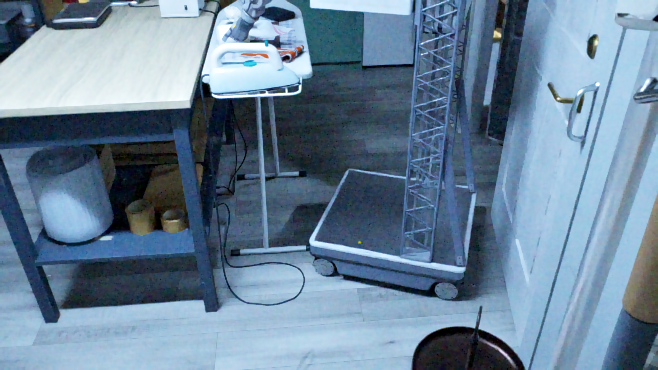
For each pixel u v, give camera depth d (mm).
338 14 3980
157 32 2187
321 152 3193
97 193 2006
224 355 1967
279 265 2372
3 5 4252
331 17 3987
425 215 2360
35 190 1891
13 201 1814
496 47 3597
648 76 343
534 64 2007
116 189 2331
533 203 1914
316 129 3437
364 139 3323
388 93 3894
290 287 2258
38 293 2012
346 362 1938
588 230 1246
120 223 2129
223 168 3051
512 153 2279
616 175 383
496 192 2535
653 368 714
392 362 1937
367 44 4140
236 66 1708
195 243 1958
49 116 1661
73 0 2429
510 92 3032
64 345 2006
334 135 3368
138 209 2107
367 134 3376
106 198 2049
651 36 336
